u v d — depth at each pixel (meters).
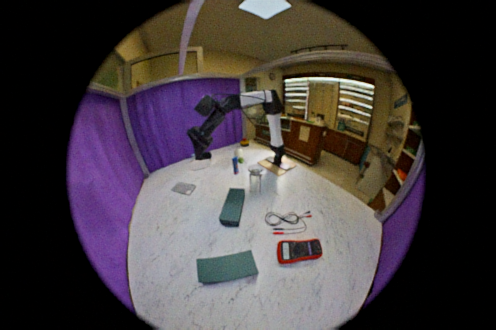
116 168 0.292
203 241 0.296
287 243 0.253
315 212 0.367
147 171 0.648
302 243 0.242
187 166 0.751
